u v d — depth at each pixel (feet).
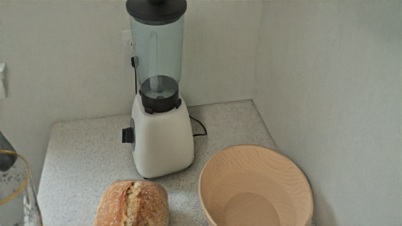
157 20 2.405
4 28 3.048
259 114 3.773
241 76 3.854
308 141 2.774
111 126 3.523
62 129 3.459
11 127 3.485
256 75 3.838
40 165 3.765
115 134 3.433
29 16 3.052
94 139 3.366
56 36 3.184
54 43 3.209
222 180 2.852
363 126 2.086
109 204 2.371
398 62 1.774
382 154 1.940
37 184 3.866
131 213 2.304
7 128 3.480
